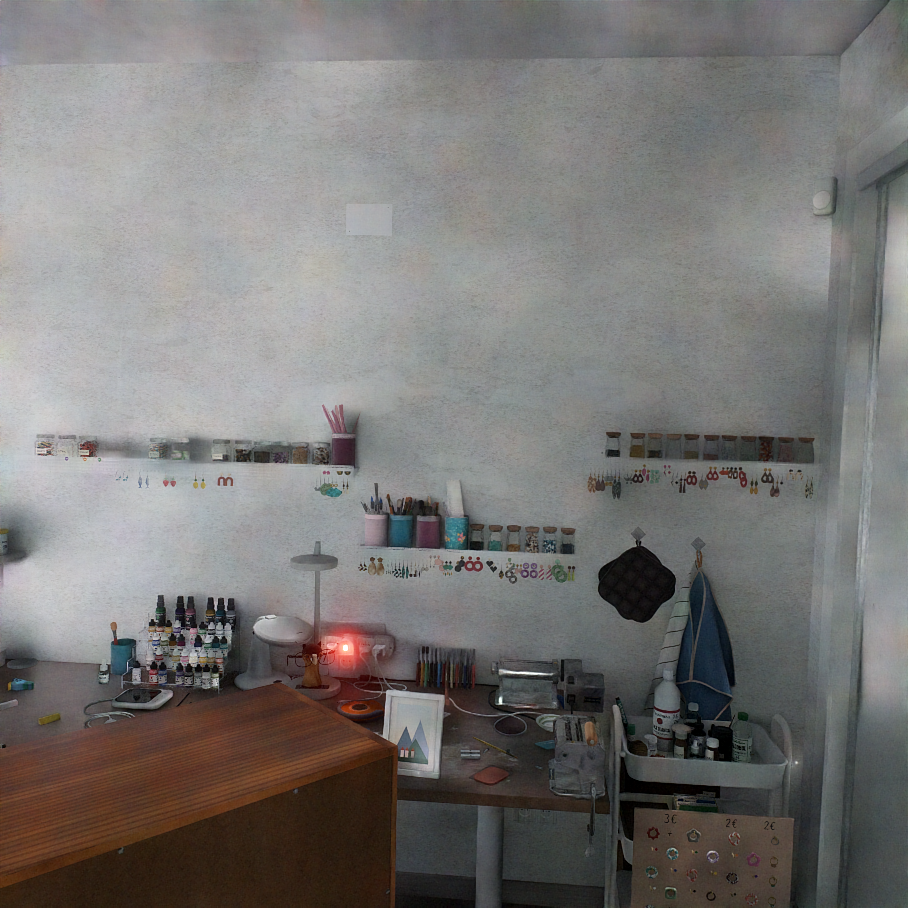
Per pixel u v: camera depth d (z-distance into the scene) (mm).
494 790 2000
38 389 2815
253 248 2717
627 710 2703
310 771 982
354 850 1027
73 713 2408
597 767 1961
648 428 2639
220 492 2781
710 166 2570
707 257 2588
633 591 2655
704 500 2638
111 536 2826
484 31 2412
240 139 2698
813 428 2593
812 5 2206
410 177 2656
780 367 2590
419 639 2751
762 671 2656
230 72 2686
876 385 2323
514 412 2674
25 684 2587
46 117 2752
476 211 2644
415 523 2727
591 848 1987
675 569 2660
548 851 2758
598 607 2690
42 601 2864
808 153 2541
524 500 2690
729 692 2539
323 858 996
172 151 2721
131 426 2794
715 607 2650
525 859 2767
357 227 2679
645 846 2131
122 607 2839
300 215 2696
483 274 2655
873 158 2217
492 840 2124
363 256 2686
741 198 2568
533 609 2710
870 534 2337
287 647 2524
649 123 2578
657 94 2570
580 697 2437
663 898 2136
